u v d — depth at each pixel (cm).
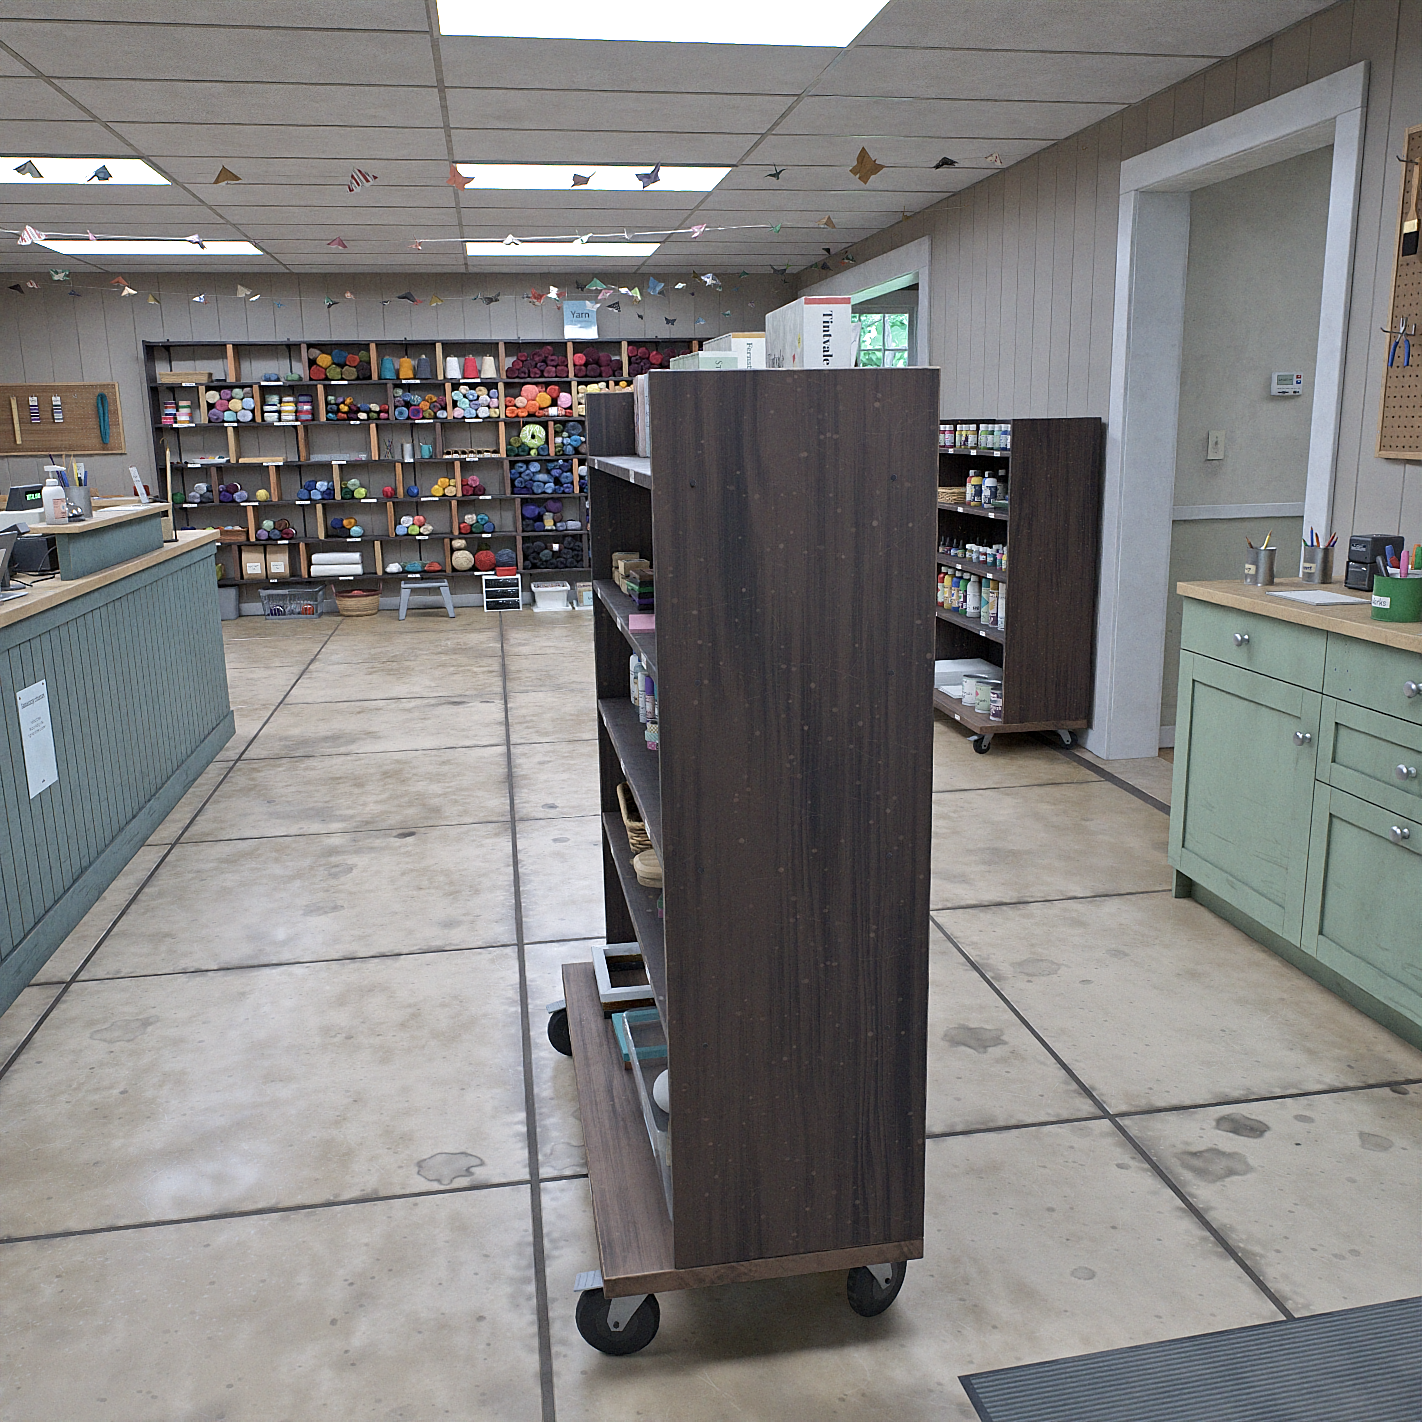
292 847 426.8
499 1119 257.1
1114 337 489.4
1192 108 431.4
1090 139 503.9
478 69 405.4
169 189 597.1
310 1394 184.7
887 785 171.5
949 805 459.8
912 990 178.7
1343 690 285.6
